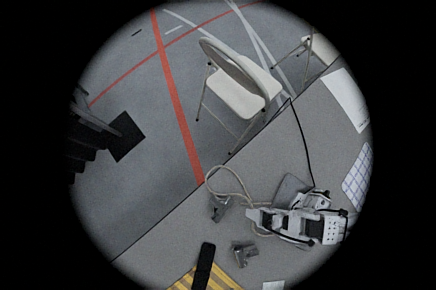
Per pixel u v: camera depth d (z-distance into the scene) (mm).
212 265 361
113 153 1188
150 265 361
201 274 339
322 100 489
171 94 1330
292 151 442
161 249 373
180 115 1277
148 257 367
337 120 470
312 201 342
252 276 356
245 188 411
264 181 420
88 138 955
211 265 350
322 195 322
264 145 447
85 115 806
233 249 359
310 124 465
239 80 555
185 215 397
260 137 453
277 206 392
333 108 482
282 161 435
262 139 451
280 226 267
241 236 384
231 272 359
